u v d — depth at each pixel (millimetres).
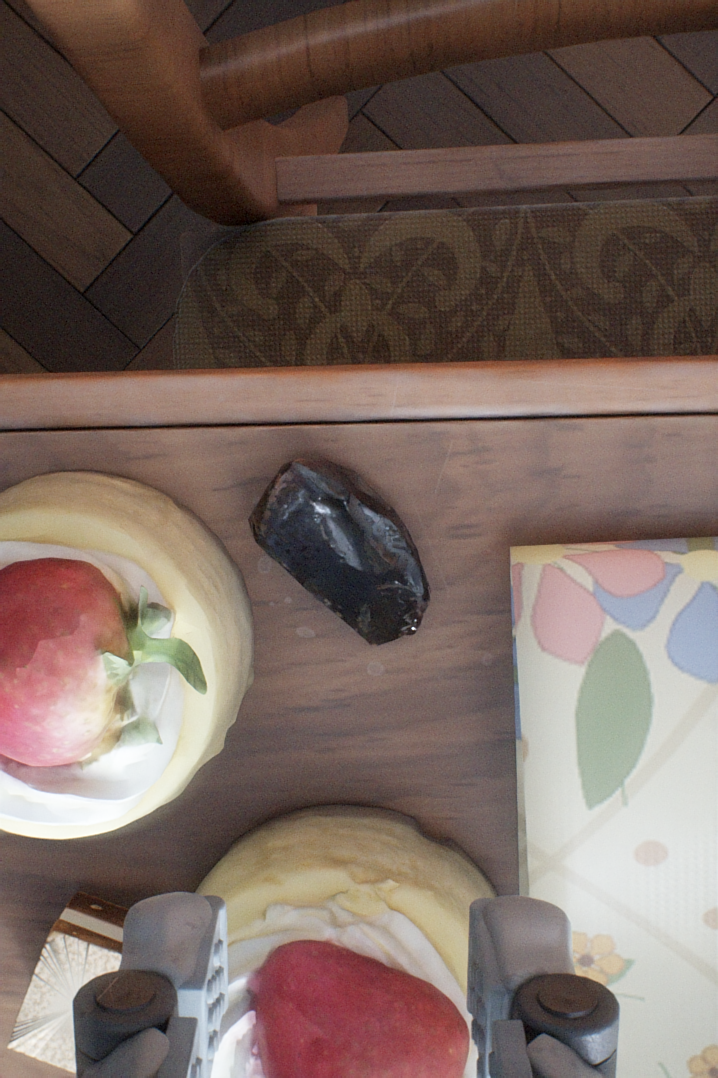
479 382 394
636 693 380
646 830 389
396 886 380
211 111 536
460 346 669
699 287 661
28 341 1158
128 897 421
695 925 403
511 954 226
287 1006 359
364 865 384
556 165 696
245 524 404
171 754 371
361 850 390
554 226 667
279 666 409
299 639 407
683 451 394
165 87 480
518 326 667
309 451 400
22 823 380
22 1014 398
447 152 698
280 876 381
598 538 398
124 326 1152
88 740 353
